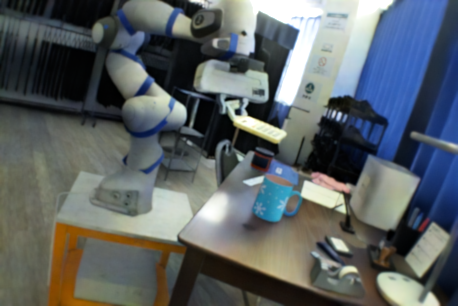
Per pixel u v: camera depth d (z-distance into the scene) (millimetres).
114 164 2959
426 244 869
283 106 4337
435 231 861
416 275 838
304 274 696
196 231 752
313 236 927
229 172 1428
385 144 1821
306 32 4211
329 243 876
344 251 843
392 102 1918
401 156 1419
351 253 842
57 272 892
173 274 1664
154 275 1133
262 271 665
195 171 3124
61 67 3636
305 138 3262
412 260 890
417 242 987
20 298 1127
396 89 1902
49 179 2221
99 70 4204
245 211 965
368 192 1192
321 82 3166
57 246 868
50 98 3955
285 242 834
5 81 3541
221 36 772
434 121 1185
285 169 1680
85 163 2748
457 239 788
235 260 678
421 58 1566
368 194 1190
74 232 869
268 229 886
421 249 878
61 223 851
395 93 1906
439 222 935
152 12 894
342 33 3001
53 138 3078
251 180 1294
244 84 779
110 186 998
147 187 1028
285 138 3478
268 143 3320
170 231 988
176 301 762
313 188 1442
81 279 984
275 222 950
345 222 1062
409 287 703
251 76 790
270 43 4670
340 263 730
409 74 1728
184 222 1077
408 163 1377
